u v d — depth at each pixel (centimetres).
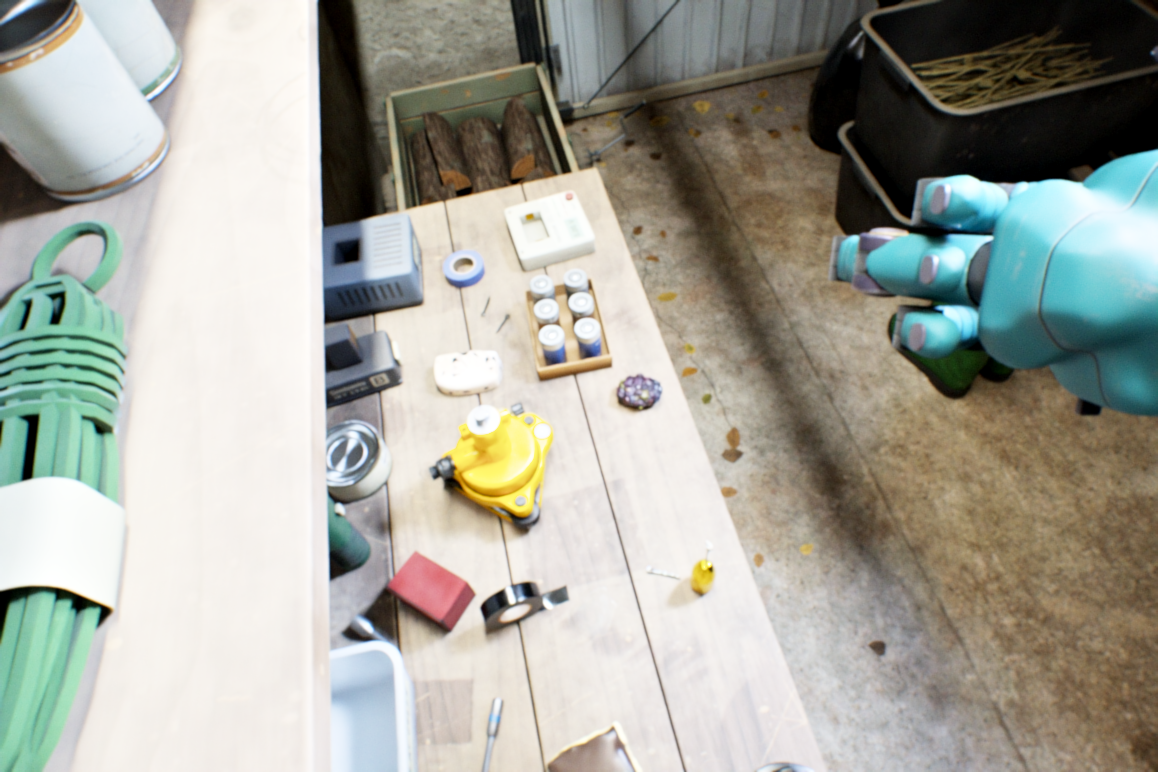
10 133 40.3
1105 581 150.1
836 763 135.1
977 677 141.6
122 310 38.9
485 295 104.2
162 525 31.2
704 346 193.9
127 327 38.2
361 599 79.5
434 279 107.0
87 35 40.2
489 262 108.1
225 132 47.8
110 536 29.2
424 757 69.8
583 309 92.9
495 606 71.2
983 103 161.1
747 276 207.1
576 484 85.5
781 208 222.0
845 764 134.9
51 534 26.4
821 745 137.0
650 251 216.0
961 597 150.6
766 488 168.5
